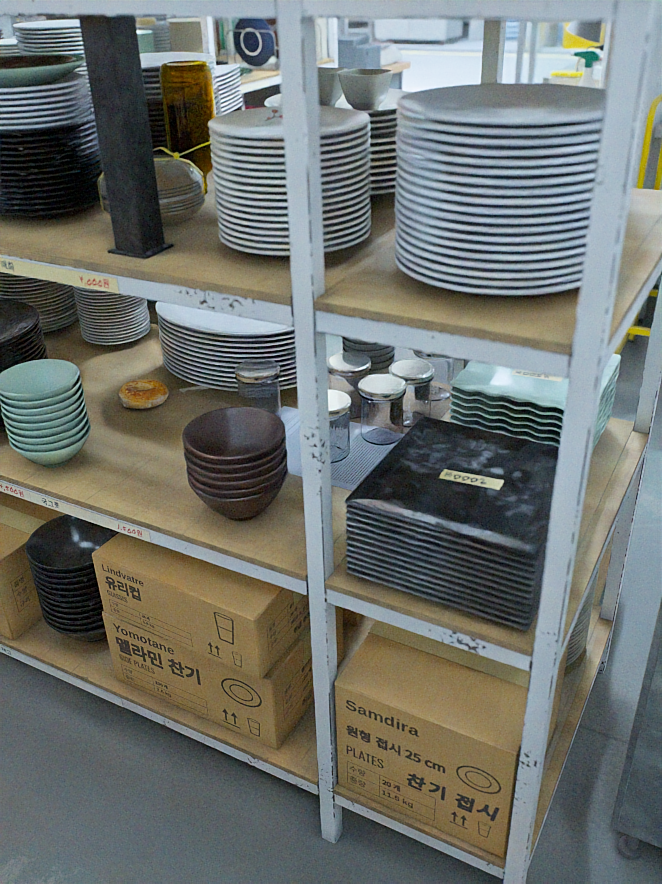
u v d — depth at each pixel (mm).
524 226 951
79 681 1701
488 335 904
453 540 1084
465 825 1331
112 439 1581
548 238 899
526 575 1052
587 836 1529
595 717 1762
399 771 1348
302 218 949
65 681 1889
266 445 1336
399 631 1416
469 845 1347
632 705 1787
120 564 1481
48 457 1445
